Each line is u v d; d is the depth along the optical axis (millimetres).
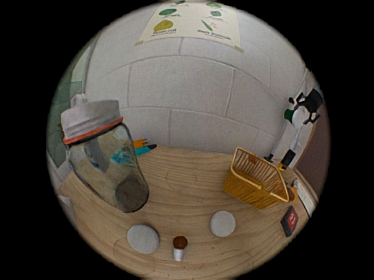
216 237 57
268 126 237
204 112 241
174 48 125
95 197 54
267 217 58
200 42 108
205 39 97
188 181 171
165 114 249
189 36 91
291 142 258
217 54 131
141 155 223
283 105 164
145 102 226
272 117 212
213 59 144
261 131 255
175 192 140
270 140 272
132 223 58
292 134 225
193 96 217
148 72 170
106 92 180
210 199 132
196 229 74
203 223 85
